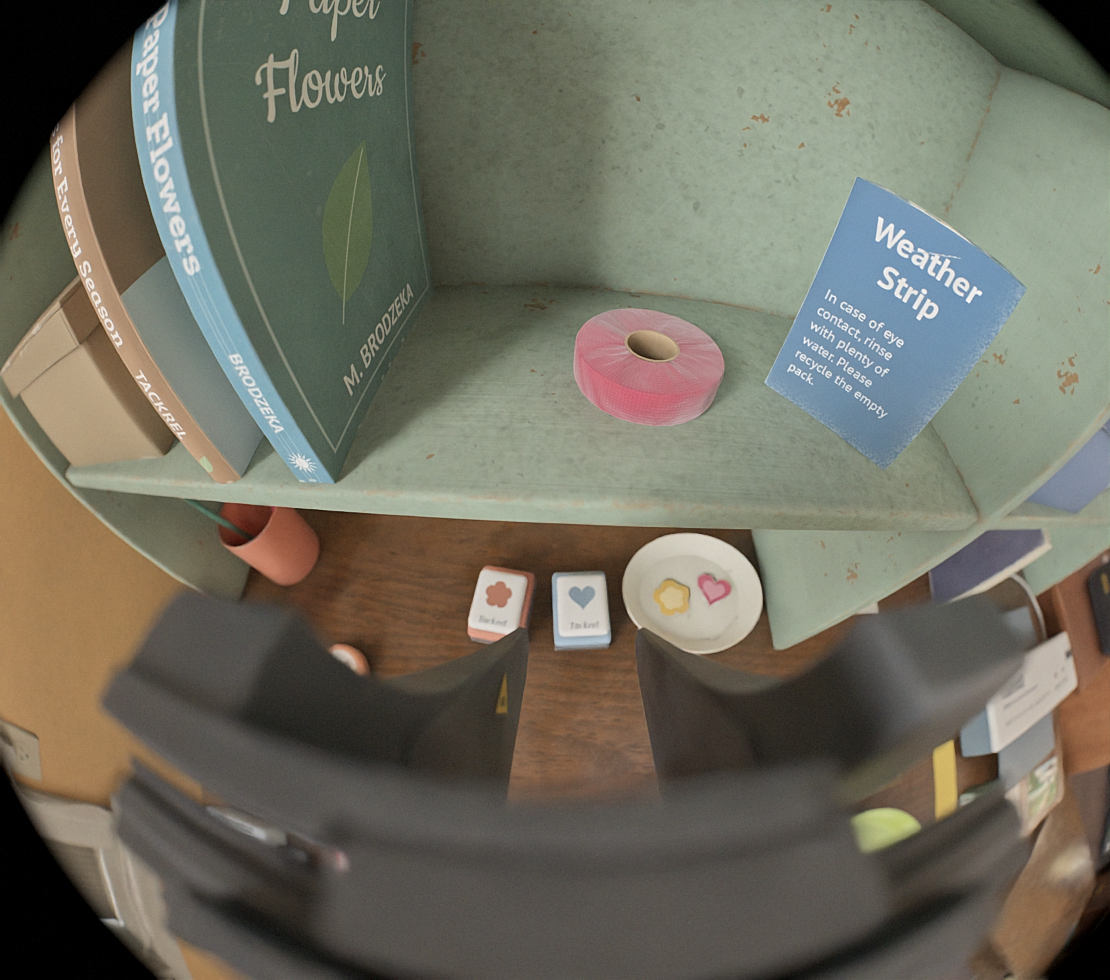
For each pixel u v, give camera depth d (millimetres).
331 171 83
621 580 411
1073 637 349
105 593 239
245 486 122
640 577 406
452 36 89
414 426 146
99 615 219
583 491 137
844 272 123
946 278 94
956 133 99
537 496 134
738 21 84
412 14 69
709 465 150
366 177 104
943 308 101
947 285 95
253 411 93
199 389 92
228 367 77
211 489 121
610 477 142
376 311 142
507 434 148
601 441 151
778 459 156
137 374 66
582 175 163
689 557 428
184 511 249
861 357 140
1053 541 401
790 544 370
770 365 195
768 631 392
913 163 127
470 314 194
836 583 290
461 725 60
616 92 124
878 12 53
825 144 134
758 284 216
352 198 101
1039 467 116
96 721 153
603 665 359
